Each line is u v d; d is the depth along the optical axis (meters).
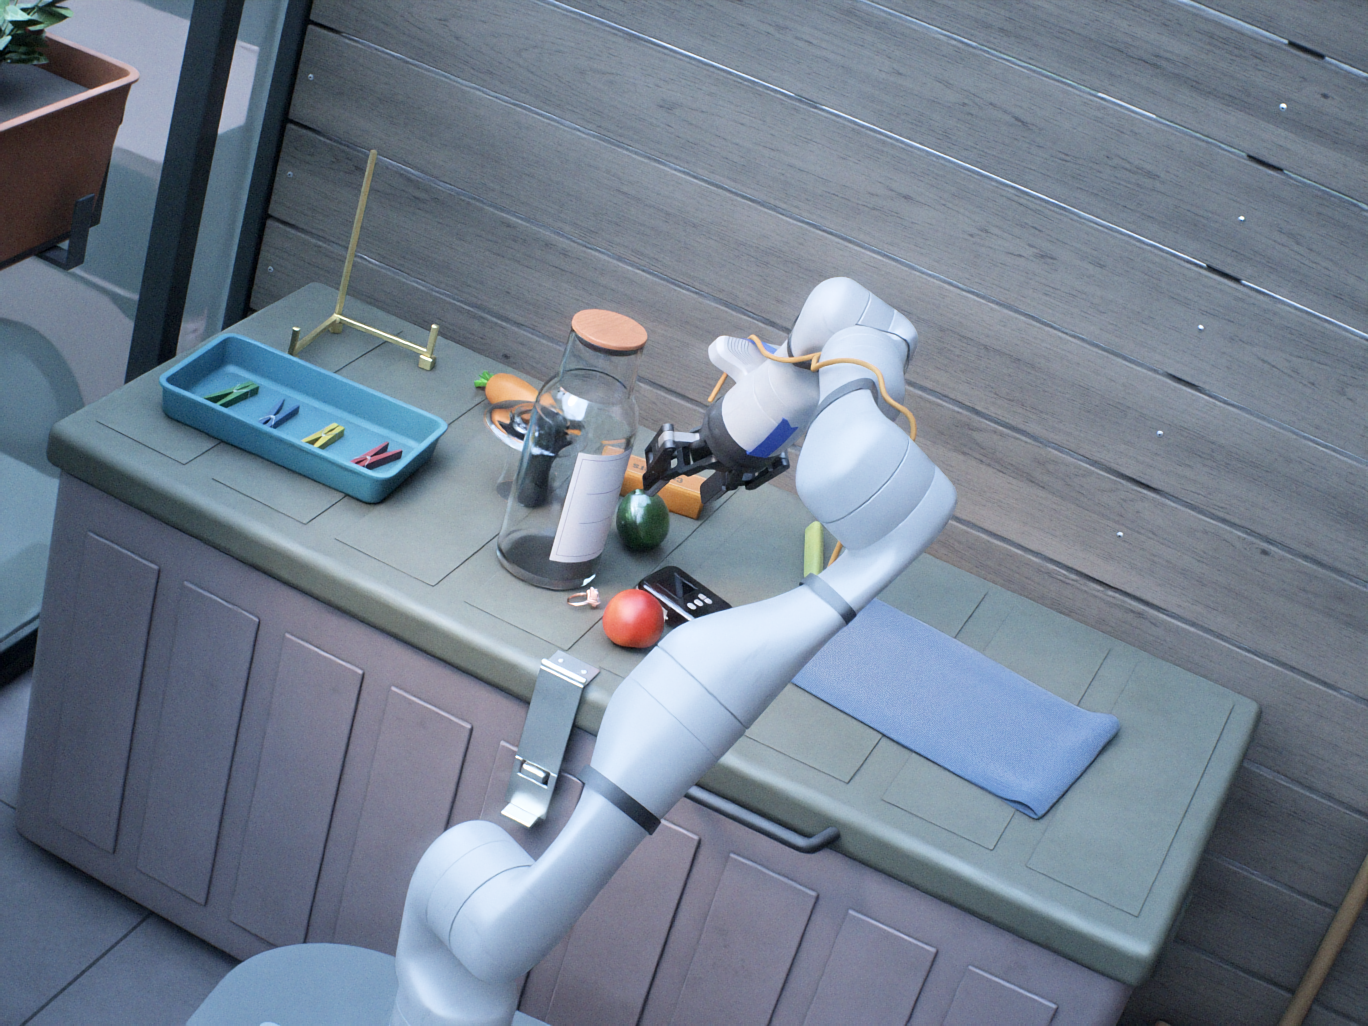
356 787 2.305
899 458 1.745
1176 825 2.191
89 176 2.033
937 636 2.370
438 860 1.736
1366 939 2.557
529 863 1.741
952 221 2.461
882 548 1.757
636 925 2.223
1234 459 2.428
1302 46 2.251
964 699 2.283
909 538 1.751
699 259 2.592
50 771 2.473
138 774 2.420
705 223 2.574
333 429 2.404
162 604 2.323
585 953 2.260
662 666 1.739
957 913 2.083
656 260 2.613
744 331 2.601
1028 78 2.374
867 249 2.516
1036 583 2.568
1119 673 2.417
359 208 2.544
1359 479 2.381
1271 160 2.303
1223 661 2.512
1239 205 2.332
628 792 1.720
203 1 2.406
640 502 2.343
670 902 2.198
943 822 2.099
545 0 2.567
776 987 2.185
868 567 1.761
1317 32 2.238
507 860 1.731
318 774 2.314
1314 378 2.363
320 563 2.213
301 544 2.224
